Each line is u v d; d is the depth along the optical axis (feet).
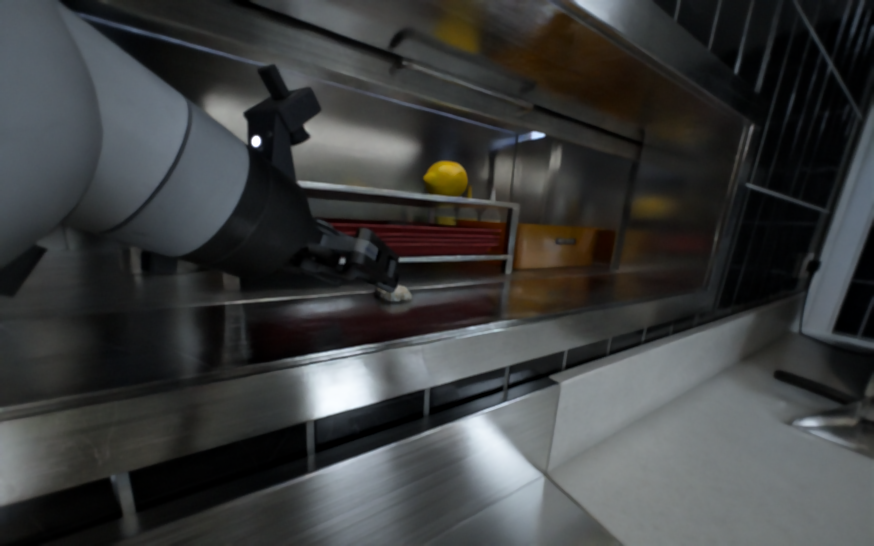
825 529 1.061
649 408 1.648
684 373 1.817
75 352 0.629
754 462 1.357
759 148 1.848
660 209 2.000
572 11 0.847
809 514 1.115
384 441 0.791
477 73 1.217
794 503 1.158
